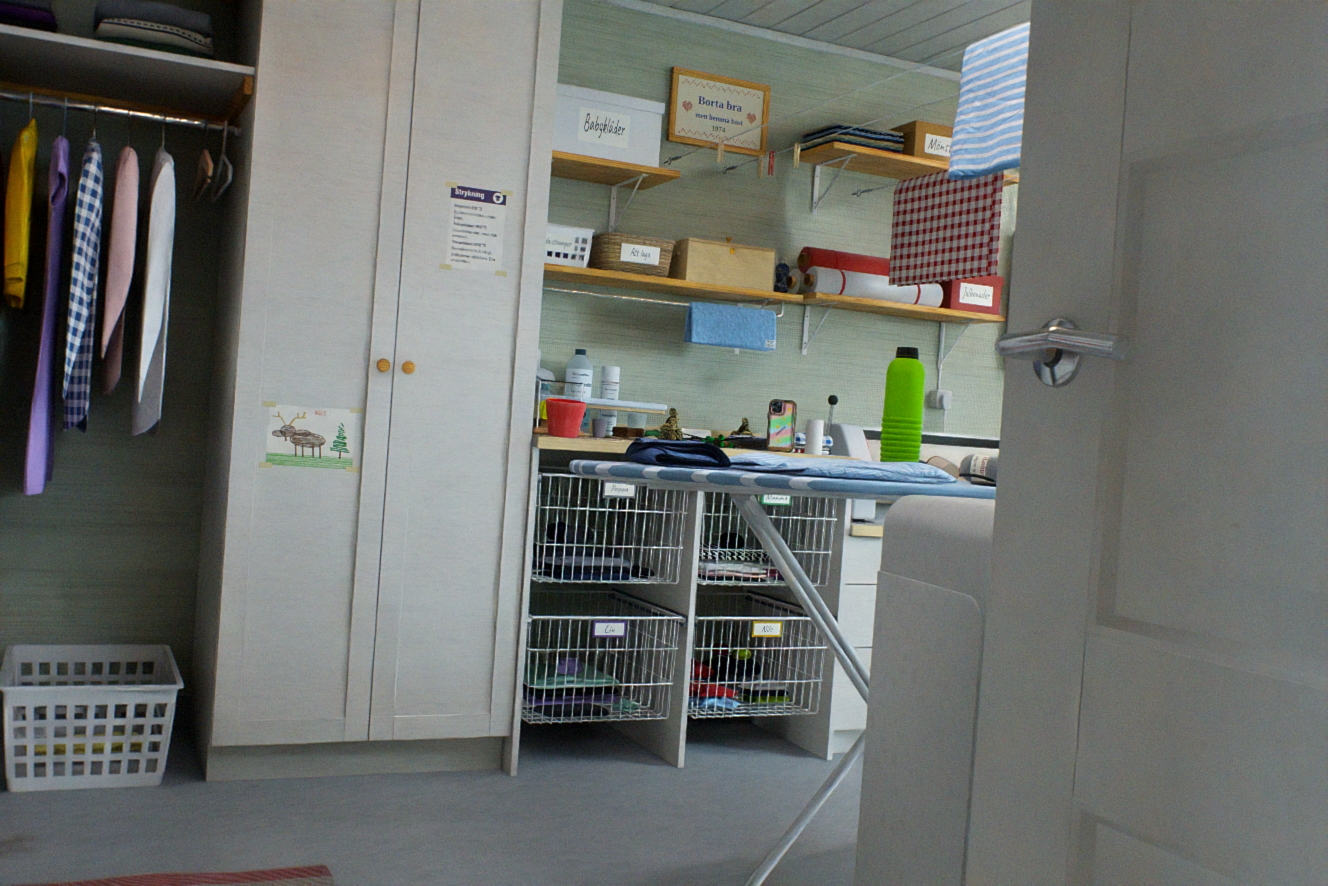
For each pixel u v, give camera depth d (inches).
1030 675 37.91
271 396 122.45
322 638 125.36
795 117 171.15
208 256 140.90
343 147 124.35
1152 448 34.56
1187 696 32.60
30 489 113.20
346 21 123.98
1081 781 35.77
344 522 125.82
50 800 114.22
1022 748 38.02
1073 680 36.29
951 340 183.23
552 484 158.77
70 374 118.81
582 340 159.69
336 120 123.97
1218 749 31.62
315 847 107.41
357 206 125.14
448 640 130.69
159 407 119.16
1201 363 33.09
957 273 152.25
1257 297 31.62
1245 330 31.89
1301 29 30.68
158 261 117.62
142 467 138.91
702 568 147.14
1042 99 38.97
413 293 127.48
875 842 67.37
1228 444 32.16
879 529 150.63
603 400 149.68
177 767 127.44
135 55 117.22
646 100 150.68
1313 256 30.24
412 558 128.80
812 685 151.65
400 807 120.04
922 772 63.27
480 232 130.39
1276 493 30.78
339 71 123.90
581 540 146.55
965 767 59.57
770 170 169.88
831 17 162.24
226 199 138.62
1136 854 34.34
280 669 123.79
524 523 133.28
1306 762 29.36
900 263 162.59
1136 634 34.42
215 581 125.29
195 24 123.43
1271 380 31.11
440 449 129.57
